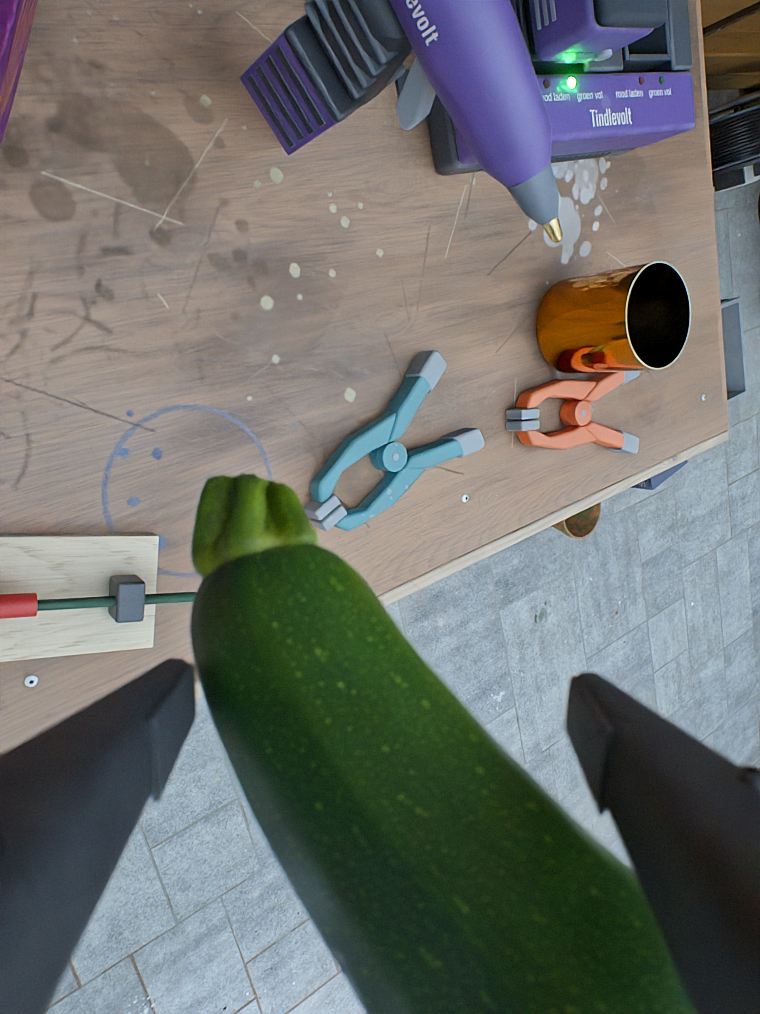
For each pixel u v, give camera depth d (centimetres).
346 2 30.6
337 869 9.0
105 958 137.8
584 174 58.9
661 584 225.5
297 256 45.6
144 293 40.6
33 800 7.1
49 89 36.7
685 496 226.6
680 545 228.6
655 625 226.5
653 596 223.9
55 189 37.4
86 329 39.1
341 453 47.6
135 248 40.0
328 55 33.9
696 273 69.3
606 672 215.4
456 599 177.2
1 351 37.0
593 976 7.9
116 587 38.8
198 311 42.5
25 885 6.1
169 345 41.8
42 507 39.1
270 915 158.2
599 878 8.8
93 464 40.3
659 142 63.8
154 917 142.5
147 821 139.0
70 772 7.6
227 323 43.6
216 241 42.5
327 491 47.1
